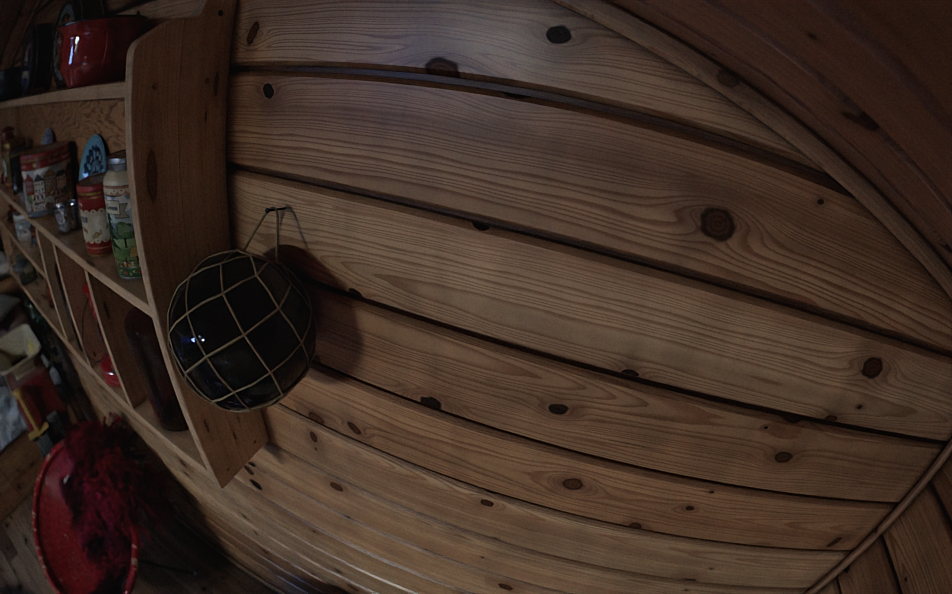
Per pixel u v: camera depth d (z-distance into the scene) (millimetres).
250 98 446
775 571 567
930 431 402
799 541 527
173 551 1215
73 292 567
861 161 283
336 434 653
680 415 478
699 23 244
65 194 578
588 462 540
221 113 450
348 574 926
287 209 495
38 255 620
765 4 150
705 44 289
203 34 367
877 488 456
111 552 798
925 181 195
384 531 747
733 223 382
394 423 595
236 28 411
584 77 363
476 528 660
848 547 515
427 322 518
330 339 560
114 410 1093
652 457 512
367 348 548
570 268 440
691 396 472
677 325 436
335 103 425
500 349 502
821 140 320
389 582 879
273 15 396
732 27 210
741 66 285
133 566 727
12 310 1090
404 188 447
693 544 569
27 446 979
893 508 466
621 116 376
